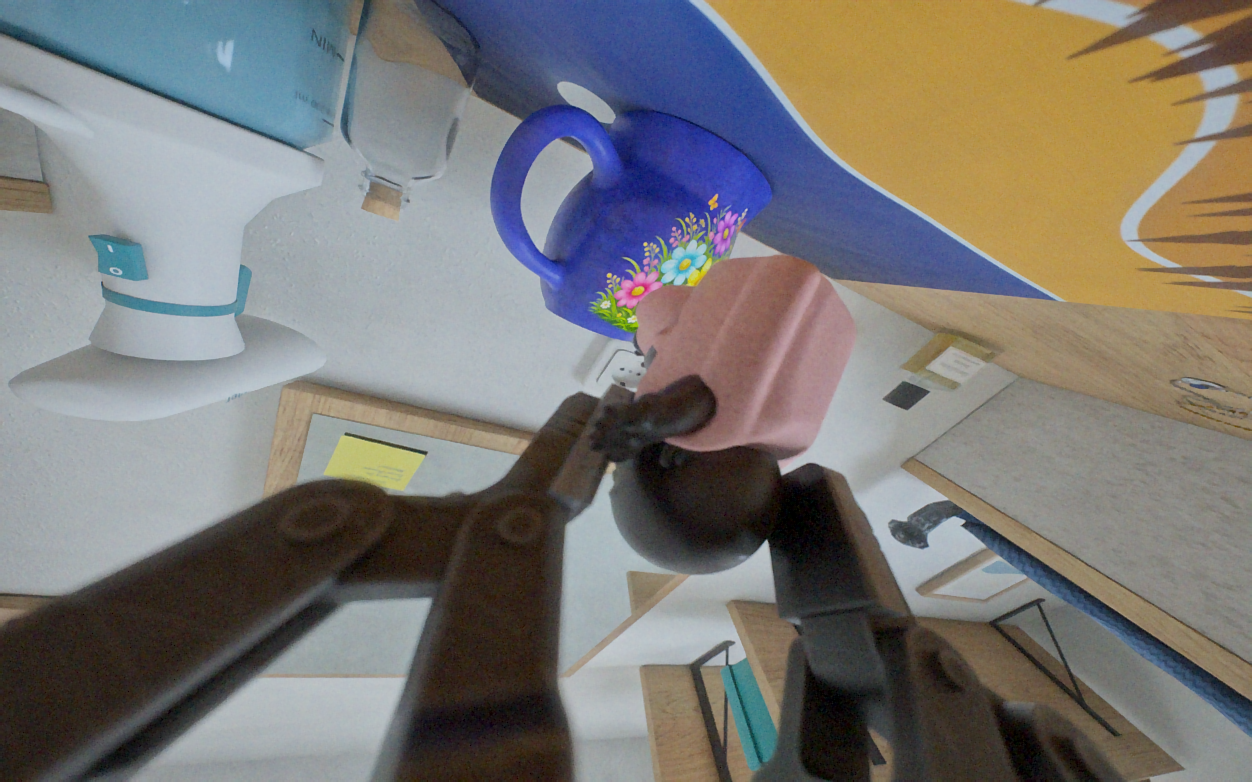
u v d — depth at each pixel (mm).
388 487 365
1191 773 709
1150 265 107
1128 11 51
